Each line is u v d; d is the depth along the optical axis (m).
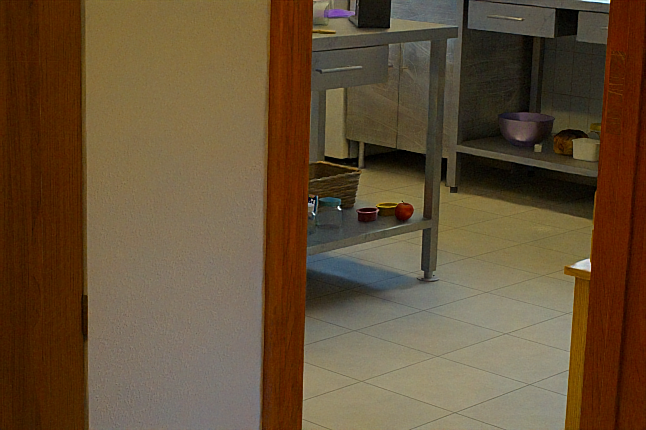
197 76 1.896
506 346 4.458
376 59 4.725
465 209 6.284
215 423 2.031
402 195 6.523
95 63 1.774
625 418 2.945
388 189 6.639
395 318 4.707
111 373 1.879
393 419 3.832
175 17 1.852
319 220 4.898
